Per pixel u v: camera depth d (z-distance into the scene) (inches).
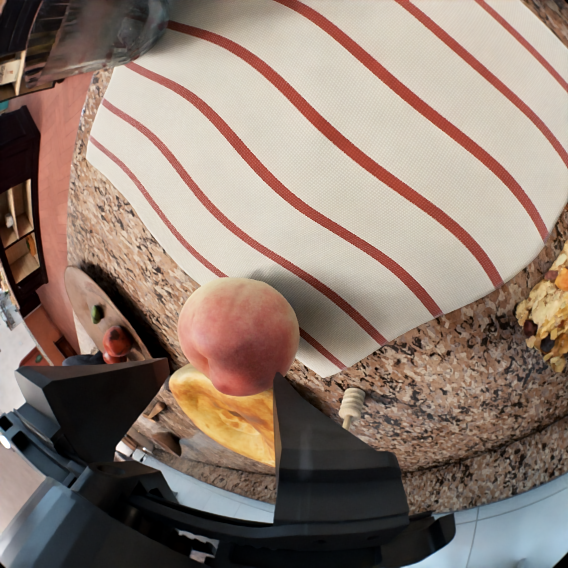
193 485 29.16
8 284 95.03
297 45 3.79
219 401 11.13
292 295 7.32
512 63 2.01
